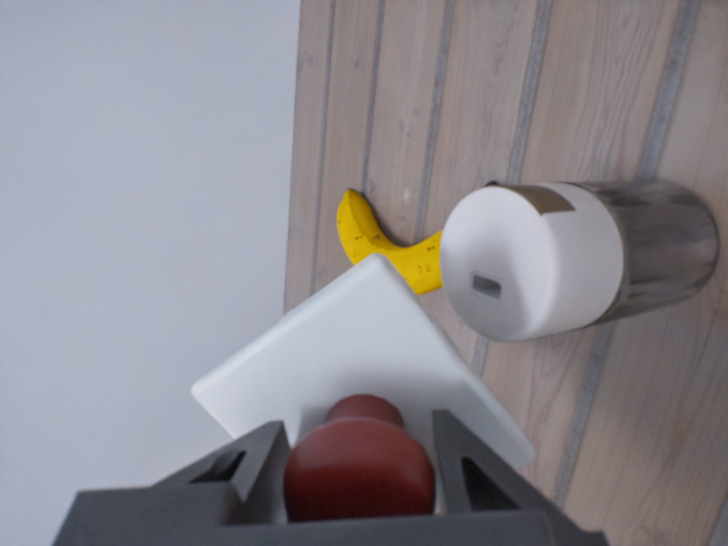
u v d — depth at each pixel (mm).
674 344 242
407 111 390
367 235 401
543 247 164
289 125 548
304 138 533
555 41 279
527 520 86
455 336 369
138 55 452
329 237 509
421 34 369
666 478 251
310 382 148
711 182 222
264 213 565
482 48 323
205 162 513
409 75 384
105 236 484
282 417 153
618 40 250
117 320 515
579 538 107
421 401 149
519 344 321
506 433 151
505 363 332
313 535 88
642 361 256
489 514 88
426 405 149
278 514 129
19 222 443
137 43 448
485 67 322
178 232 521
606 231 177
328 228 509
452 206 359
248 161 537
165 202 504
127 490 98
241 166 534
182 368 571
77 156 451
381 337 142
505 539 84
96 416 535
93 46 432
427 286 352
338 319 141
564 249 164
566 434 298
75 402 518
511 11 302
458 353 145
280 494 133
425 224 385
